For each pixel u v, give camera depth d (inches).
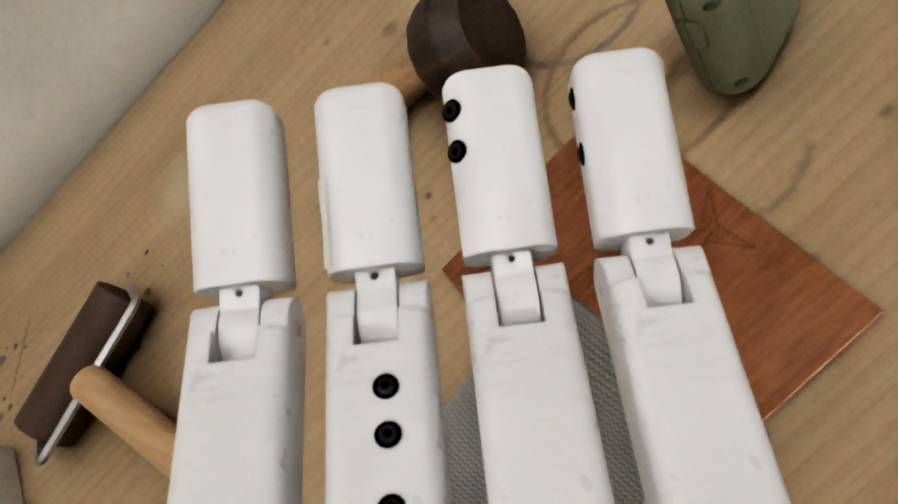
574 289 13.29
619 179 4.13
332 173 4.23
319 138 4.33
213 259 4.15
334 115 4.29
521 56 15.25
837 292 11.03
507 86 4.28
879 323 10.67
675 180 4.13
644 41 14.64
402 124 4.35
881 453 10.08
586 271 13.30
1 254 24.91
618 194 4.11
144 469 17.41
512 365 3.75
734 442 3.43
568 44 15.62
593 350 11.99
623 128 4.19
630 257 4.17
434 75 14.58
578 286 13.27
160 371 18.44
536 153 4.23
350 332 3.95
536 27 16.27
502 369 3.75
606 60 4.28
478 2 14.61
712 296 3.89
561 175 14.38
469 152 4.21
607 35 15.17
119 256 21.26
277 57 20.92
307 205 17.94
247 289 4.20
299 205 18.09
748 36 11.43
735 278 11.89
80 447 18.94
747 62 11.80
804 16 13.08
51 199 24.56
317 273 16.90
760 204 12.22
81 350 18.09
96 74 23.13
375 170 4.21
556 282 4.07
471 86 4.29
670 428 3.50
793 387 10.85
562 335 3.82
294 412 3.95
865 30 12.41
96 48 22.64
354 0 20.06
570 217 13.91
